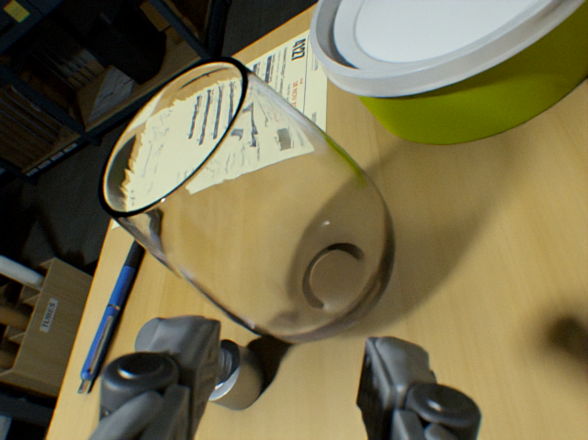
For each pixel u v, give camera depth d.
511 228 0.208
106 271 0.383
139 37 2.425
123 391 0.077
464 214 0.225
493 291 0.198
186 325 0.100
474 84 0.211
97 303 0.365
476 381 0.184
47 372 1.550
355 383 0.211
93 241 2.187
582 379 0.165
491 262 0.205
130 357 0.085
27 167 2.924
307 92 0.355
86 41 2.383
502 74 0.207
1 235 2.905
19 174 2.949
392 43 0.241
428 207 0.239
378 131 0.289
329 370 0.222
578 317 0.175
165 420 0.072
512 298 0.192
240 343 0.262
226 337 0.270
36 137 2.781
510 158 0.227
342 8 0.288
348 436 0.200
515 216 0.210
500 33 0.187
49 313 1.627
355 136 0.299
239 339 0.264
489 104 0.221
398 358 0.098
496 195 0.221
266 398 0.233
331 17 0.286
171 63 2.479
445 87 0.214
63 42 3.047
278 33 0.433
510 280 0.197
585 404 0.160
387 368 0.095
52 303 1.649
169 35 2.538
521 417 0.169
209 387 0.100
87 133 2.697
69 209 2.533
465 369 0.188
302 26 0.414
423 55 0.227
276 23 2.310
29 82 2.866
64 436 0.304
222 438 0.235
